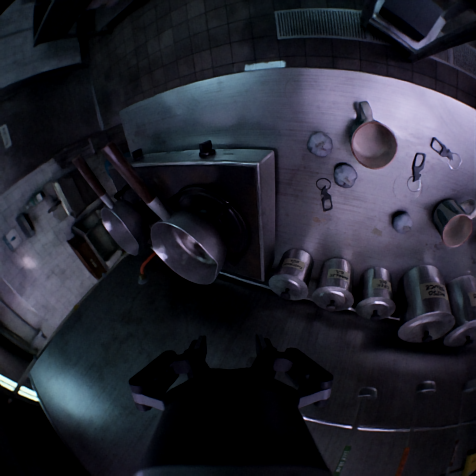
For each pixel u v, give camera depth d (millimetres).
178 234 486
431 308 284
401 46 408
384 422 243
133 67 1070
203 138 460
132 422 305
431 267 358
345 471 171
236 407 53
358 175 352
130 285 696
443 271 350
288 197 469
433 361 311
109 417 301
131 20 729
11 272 974
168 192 471
